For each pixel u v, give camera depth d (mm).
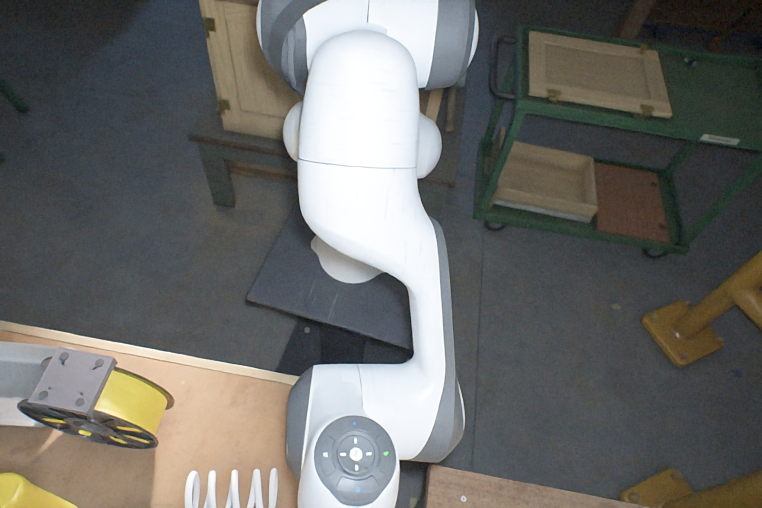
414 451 524
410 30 489
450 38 494
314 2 474
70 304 1984
